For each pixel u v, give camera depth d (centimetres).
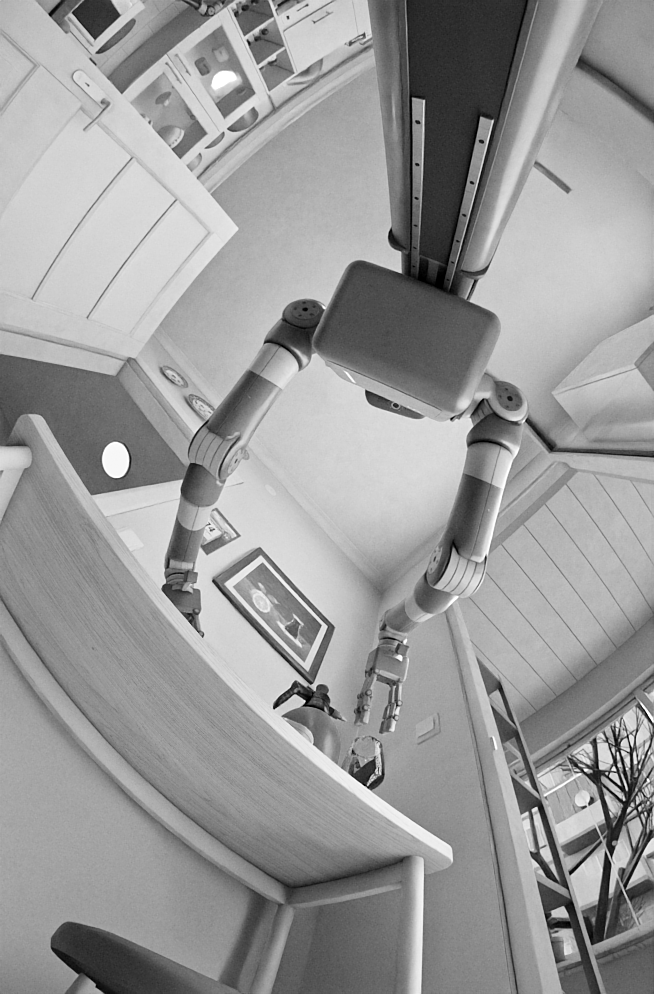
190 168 187.4
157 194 118.2
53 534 43.1
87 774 44.1
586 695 210.3
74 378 276.9
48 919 21.2
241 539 152.4
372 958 32.5
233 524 156.2
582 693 214.9
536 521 224.3
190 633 41.9
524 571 228.9
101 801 42.0
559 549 223.1
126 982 10.9
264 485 218.7
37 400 288.7
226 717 41.0
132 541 97.6
